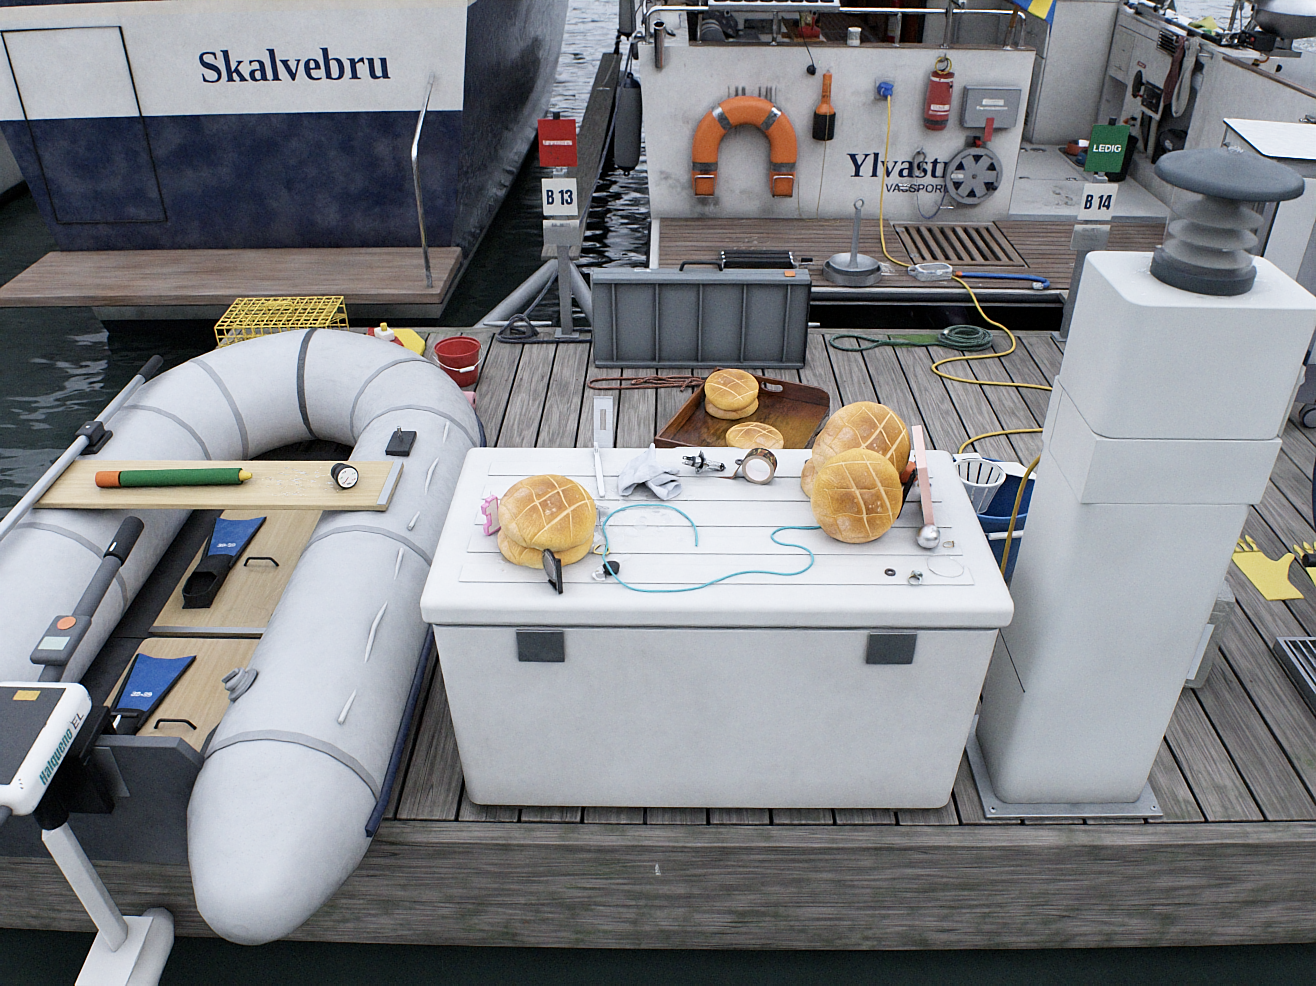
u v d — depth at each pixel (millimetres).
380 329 3730
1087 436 1627
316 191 4680
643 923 2144
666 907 2113
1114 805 2046
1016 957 2268
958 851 1998
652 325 3637
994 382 3589
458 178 4668
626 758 1948
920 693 1840
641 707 1869
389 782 1893
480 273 5690
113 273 4583
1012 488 2685
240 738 1776
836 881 2053
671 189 5018
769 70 4706
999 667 2058
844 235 4870
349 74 4396
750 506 1966
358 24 4284
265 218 4752
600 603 1735
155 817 1866
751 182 4993
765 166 4949
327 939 2200
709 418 3198
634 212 6552
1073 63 5998
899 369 3695
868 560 1824
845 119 4821
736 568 1801
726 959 2274
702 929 2153
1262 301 1480
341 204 4713
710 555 1838
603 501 1982
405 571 2246
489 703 1870
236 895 1622
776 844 1995
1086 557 1715
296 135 4541
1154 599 1763
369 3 4238
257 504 2343
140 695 2295
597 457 2098
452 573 1796
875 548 1848
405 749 2199
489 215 5973
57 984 2203
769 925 2143
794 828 2026
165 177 4648
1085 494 1647
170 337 5028
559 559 1705
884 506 1818
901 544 1858
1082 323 1647
